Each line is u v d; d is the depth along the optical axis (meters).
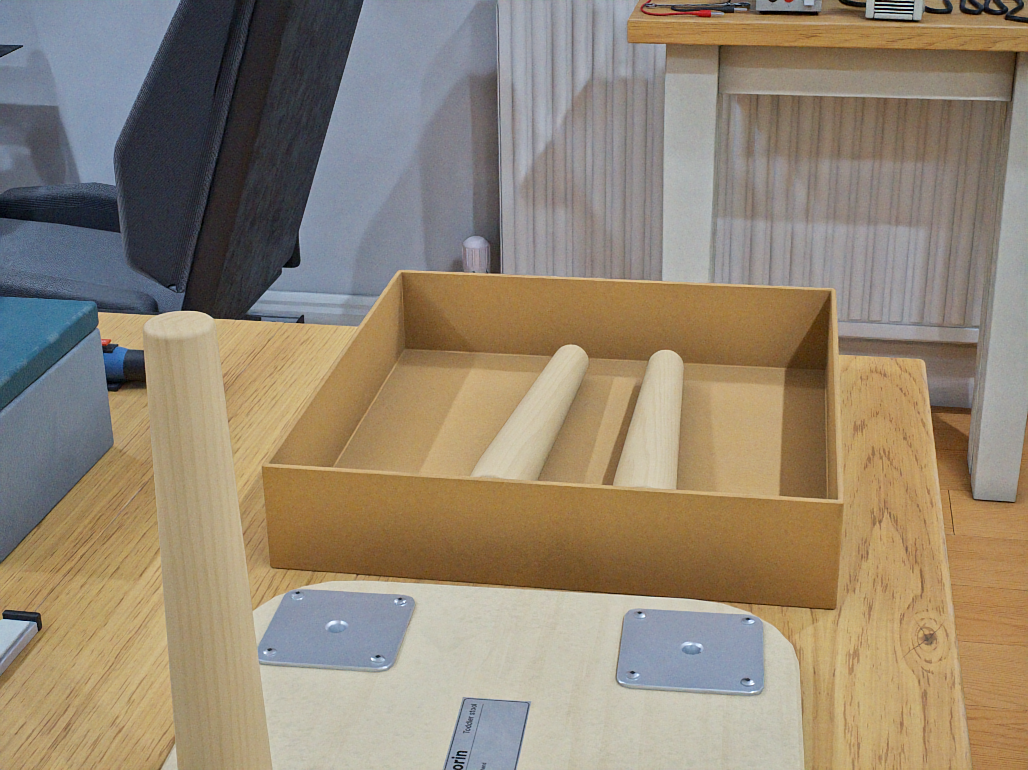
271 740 0.674
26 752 0.699
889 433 0.979
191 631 0.546
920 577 0.822
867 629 0.778
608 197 2.705
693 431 0.980
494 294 1.081
